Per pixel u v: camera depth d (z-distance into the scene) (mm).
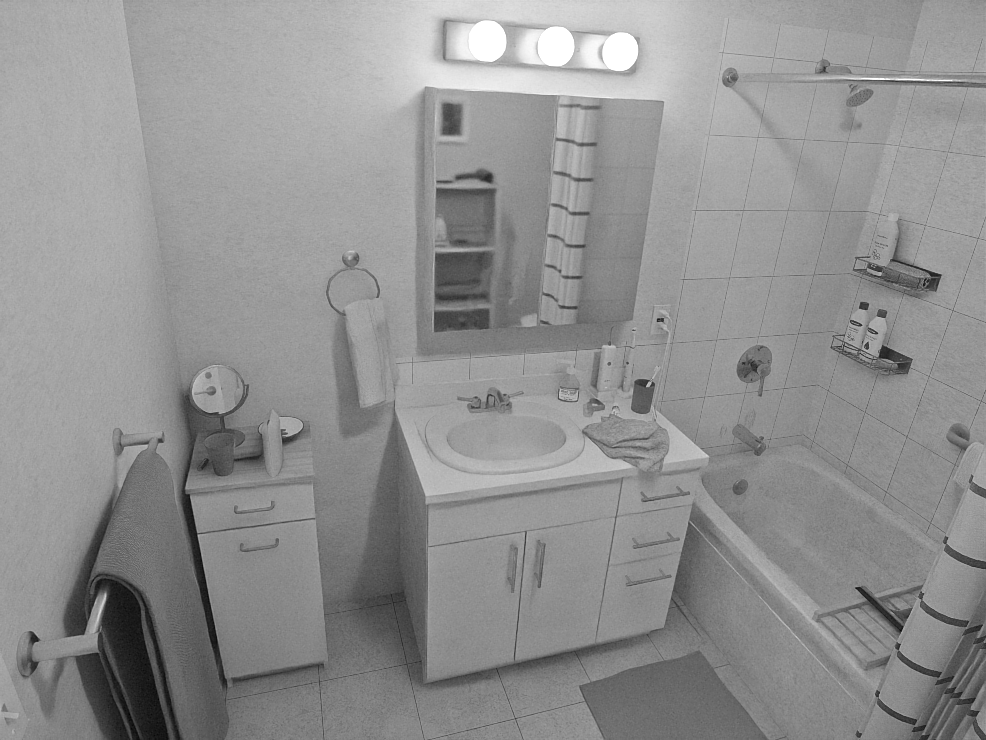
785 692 1978
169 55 1557
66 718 845
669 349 2400
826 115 2181
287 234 1821
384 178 1836
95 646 759
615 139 1853
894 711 1495
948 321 2132
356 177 1812
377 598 2467
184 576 1161
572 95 1767
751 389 2612
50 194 953
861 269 2381
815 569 2603
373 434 2175
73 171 1066
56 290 952
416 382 2141
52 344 920
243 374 1953
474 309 1946
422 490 1735
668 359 2418
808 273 2448
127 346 1330
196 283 1802
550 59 1718
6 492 739
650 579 2071
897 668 1474
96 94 1228
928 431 2236
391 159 1820
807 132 2187
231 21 1566
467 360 2164
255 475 1775
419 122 1800
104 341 1173
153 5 1505
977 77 1272
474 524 1806
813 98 2139
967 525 1290
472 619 1962
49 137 963
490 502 1790
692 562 2431
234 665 2010
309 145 1740
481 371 2198
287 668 2132
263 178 1740
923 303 2216
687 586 2476
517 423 2119
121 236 1346
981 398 2043
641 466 1866
